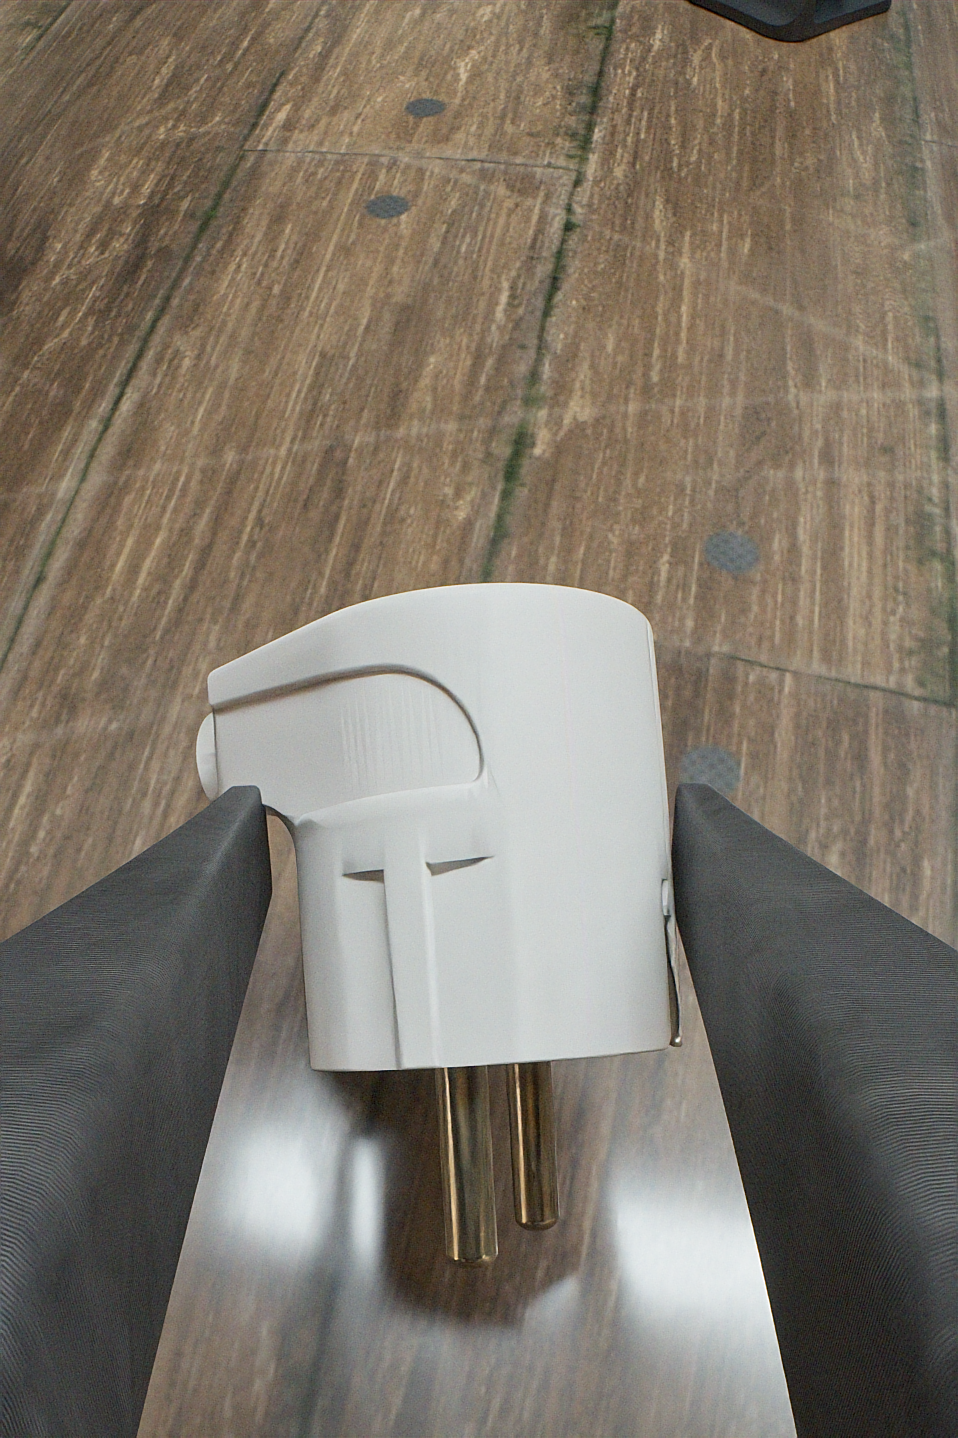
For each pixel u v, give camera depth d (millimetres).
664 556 218
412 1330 182
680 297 239
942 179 250
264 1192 189
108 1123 80
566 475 225
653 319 237
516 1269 183
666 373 232
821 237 244
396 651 117
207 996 108
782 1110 88
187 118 276
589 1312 180
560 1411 176
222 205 261
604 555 218
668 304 239
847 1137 73
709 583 215
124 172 269
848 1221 72
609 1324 179
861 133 257
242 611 221
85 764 214
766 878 105
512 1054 119
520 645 115
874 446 223
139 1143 86
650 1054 190
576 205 252
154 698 217
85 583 226
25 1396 63
